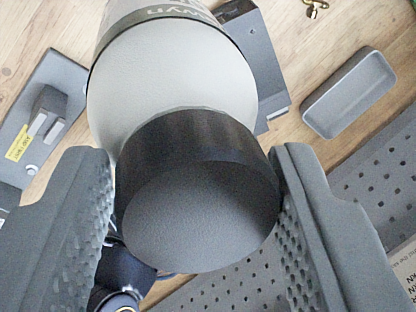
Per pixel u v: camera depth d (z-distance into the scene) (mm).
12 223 65
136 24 104
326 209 69
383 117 694
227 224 76
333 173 731
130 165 72
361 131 705
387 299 51
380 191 640
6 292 51
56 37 443
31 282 54
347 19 527
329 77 595
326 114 645
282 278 714
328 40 545
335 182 719
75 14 430
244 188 71
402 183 615
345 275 56
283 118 633
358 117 676
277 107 544
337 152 730
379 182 649
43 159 552
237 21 436
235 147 68
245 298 832
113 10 135
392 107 681
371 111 674
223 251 81
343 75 566
